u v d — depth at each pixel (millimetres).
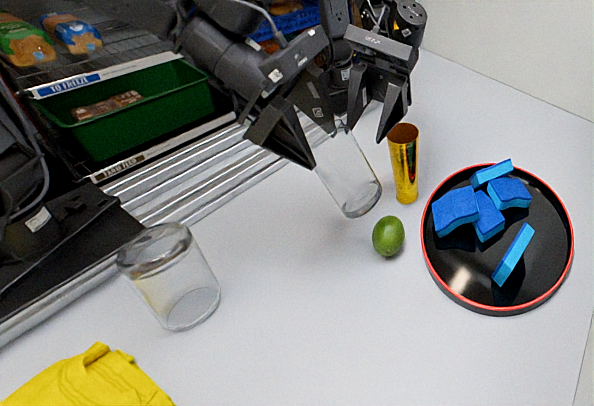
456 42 1268
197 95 1673
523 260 694
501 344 569
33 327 475
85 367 445
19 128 1421
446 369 527
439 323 576
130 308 512
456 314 593
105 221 555
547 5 1059
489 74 1264
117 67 1349
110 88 1612
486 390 516
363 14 688
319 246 642
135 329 494
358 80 597
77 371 429
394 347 537
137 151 1705
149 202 647
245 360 490
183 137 1622
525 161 939
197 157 704
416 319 575
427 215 730
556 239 750
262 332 520
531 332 593
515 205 781
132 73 1670
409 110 1021
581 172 947
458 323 582
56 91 1222
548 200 836
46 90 1201
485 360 546
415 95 1088
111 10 375
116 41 1477
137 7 381
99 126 1386
